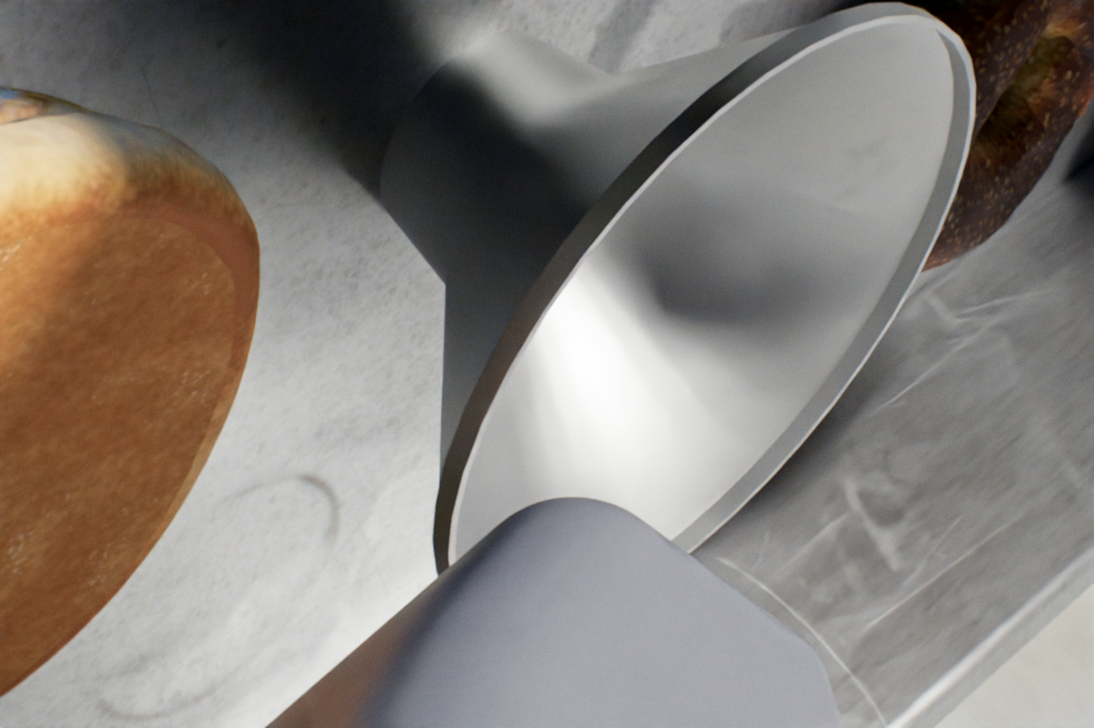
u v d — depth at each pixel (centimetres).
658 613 9.3
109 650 45.8
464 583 8.9
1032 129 57.8
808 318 46.1
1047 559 60.4
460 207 40.8
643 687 8.7
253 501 46.3
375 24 39.6
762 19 49.6
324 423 46.5
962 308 65.8
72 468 31.6
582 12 44.2
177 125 37.4
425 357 47.9
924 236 45.3
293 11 37.8
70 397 30.3
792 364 46.4
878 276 45.9
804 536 60.4
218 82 37.5
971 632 58.8
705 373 46.0
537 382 44.3
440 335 47.8
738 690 9.3
